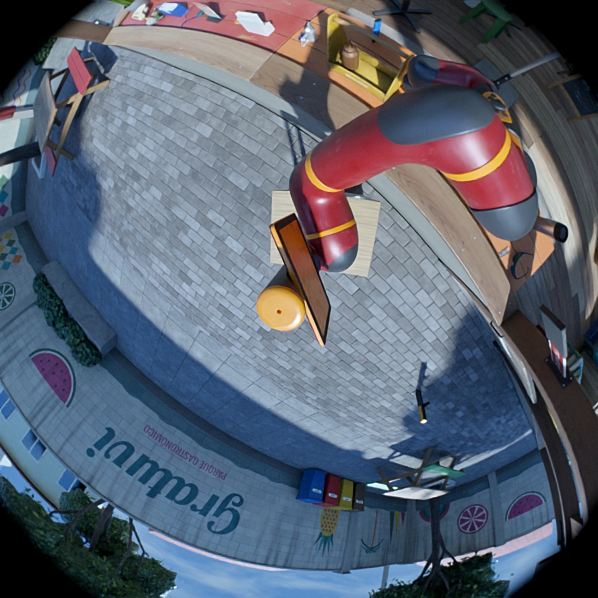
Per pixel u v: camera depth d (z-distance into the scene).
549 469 1.010
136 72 1.094
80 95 0.898
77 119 1.369
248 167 1.621
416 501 5.245
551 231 0.454
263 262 2.034
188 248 2.118
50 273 2.649
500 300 0.752
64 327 2.569
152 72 1.123
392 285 1.876
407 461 3.540
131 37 0.330
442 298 1.818
